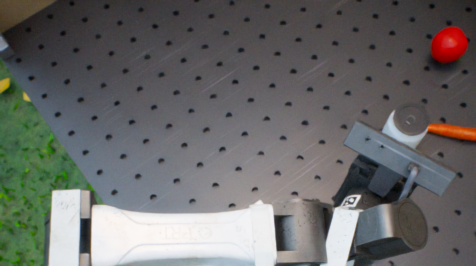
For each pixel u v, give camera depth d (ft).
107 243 1.414
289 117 2.840
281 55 2.947
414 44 2.944
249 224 1.517
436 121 2.810
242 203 2.711
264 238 1.508
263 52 2.956
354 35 2.971
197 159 2.786
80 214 1.410
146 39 3.000
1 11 2.910
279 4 3.041
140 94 2.903
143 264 1.506
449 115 2.818
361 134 1.656
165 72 2.937
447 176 1.612
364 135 1.654
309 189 2.723
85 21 3.086
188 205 2.716
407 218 1.541
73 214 1.400
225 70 2.930
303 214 1.561
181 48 2.977
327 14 3.014
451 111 2.824
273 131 2.819
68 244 1.369
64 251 1.362
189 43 2.985
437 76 2.885
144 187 2.750
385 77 2.891
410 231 1.534
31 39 3.020
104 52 2.983
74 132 2.876
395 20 2.991
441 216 2.664
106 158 2.802
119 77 2.936
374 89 2.873
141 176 2.768
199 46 2.978
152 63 2.955
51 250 1.359
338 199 2.001
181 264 1.570
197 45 2.980
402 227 1.510
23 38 3.024
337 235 1.580
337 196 2.097
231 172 2.760
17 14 2.994
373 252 1.605
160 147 2.811
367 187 1.864
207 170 2.767
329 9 3.023
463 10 2.997
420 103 2.842
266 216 1.528
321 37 2.973
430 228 2.648
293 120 2.834
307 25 2.997
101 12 3.059
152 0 3.072
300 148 2.788
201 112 2.862
